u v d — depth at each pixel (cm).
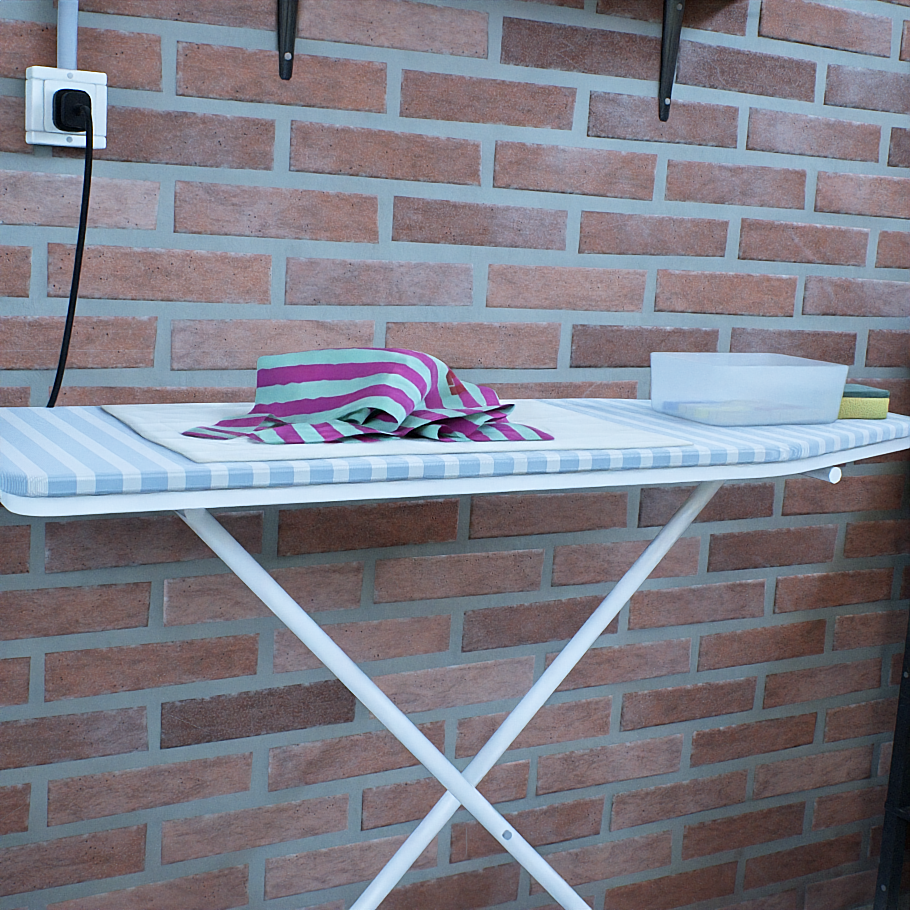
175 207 144.7
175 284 146.0
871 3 187.1
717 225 180.8
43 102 133.3
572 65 165.4
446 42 156.5
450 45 156.8
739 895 205.9
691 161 176.9
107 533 147.2
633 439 131.6
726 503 190.2
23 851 149.0
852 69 187.3
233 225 148.0
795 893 211.7
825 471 146.7
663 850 196.2
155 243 144.4
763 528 194.8
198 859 160.0
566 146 167.2
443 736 173.7
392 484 115.2
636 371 178.7
